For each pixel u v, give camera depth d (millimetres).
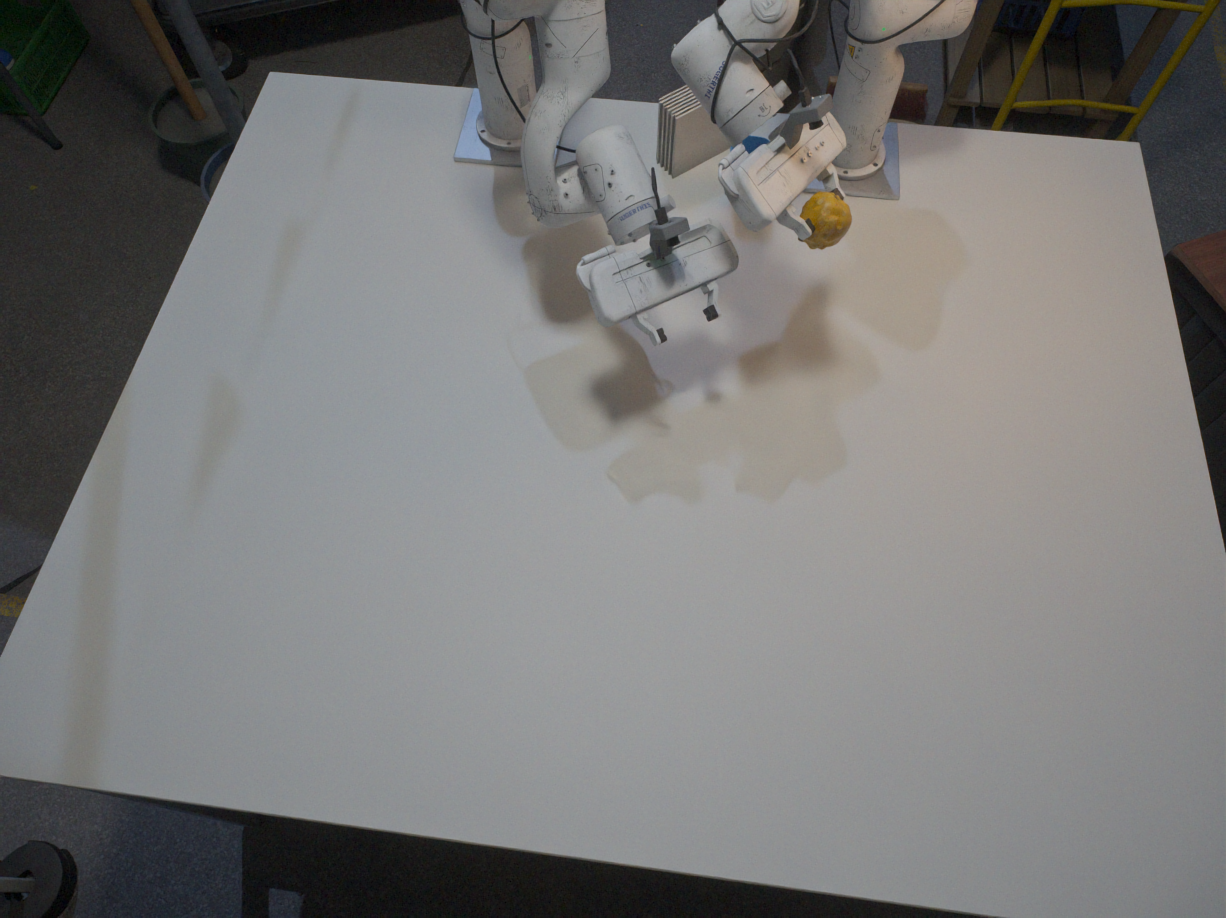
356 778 1023
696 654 1088
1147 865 972
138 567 1149
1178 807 1000
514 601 1122
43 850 1733
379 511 1183
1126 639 1091
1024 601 1115
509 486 1199
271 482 1205
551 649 1092
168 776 1026
